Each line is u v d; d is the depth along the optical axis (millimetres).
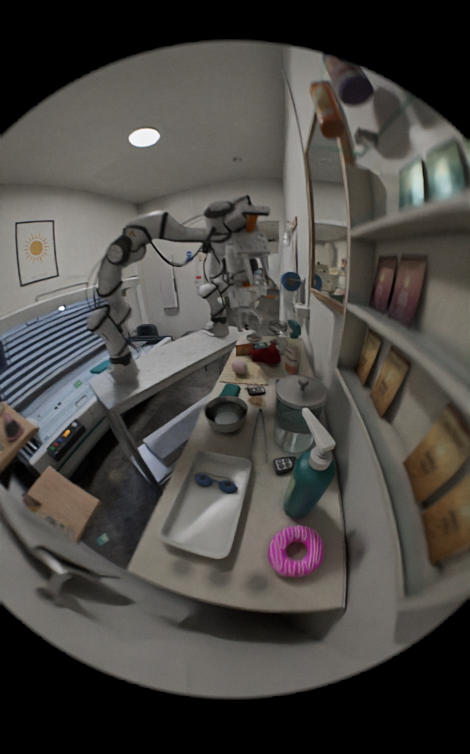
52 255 1339
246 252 539
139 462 905
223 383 769
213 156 1396
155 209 2520
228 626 207
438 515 73
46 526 196
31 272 1142
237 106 558
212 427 520
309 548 227
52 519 353
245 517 319
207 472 420
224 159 1483
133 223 535
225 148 1237
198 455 451
